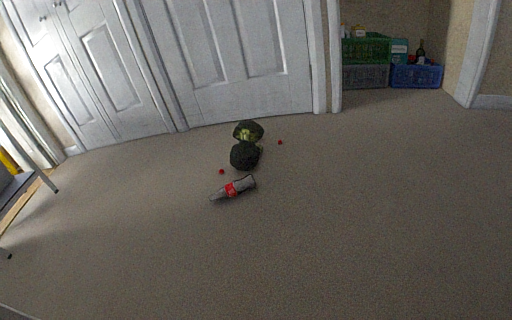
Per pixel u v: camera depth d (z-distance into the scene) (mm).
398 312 351
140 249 628
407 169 651
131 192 875
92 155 1335
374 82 1172
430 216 498
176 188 830
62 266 605
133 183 925
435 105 927
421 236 465
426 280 379
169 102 1075
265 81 972
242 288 486
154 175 935
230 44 856
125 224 728
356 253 490
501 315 238
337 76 891
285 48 848
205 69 952
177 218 706
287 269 503
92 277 558
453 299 320
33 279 561
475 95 781
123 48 867
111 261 603
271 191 718
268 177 772
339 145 827
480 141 650
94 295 505
